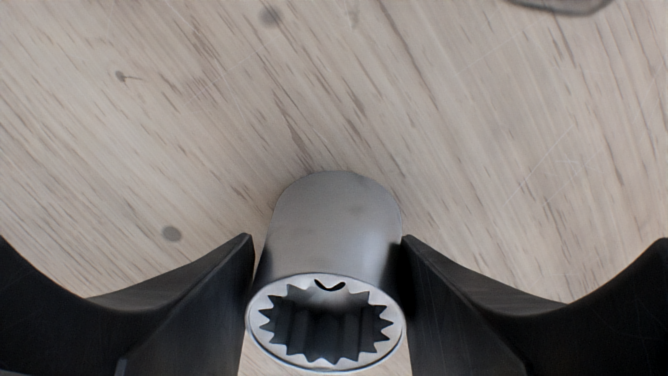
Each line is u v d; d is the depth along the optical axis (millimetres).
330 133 153
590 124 144
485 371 72
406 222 168
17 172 168
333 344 146
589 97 140
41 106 153
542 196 159
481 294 86
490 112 145
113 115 153
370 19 133
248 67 143
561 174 154
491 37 133
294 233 135
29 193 173
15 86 149
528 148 151
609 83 137
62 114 154
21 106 153
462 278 97
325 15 134
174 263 185
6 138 160
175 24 137
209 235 177
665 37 127
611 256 171
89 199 172
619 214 161
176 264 185
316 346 143
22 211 178
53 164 165
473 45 135
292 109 149
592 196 158
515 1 126
